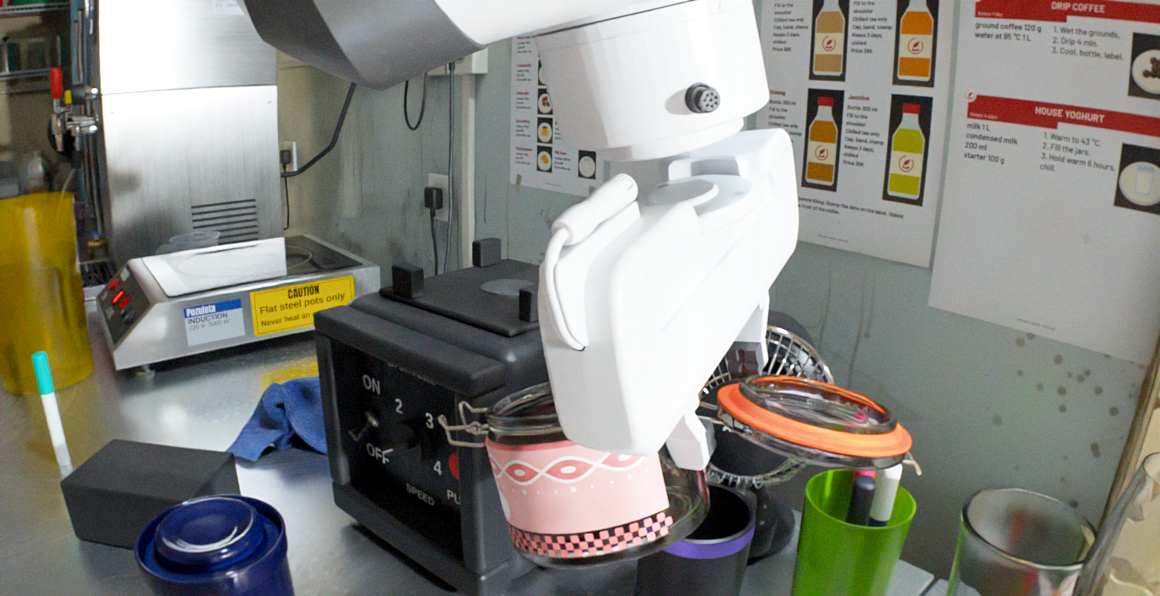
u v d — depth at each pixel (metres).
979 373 0.616
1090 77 0.491
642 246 0.241
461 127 1.205
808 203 0.729
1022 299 0.573
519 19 0.165
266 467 0.690
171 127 1.243
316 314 0.555
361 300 0.573
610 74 0.244
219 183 1.339
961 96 0.582
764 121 0.751
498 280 0.612
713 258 0.295
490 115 1.134
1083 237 0.522
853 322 0.714
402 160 1.388
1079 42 0.491
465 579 0.500
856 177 0.680
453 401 0.504
